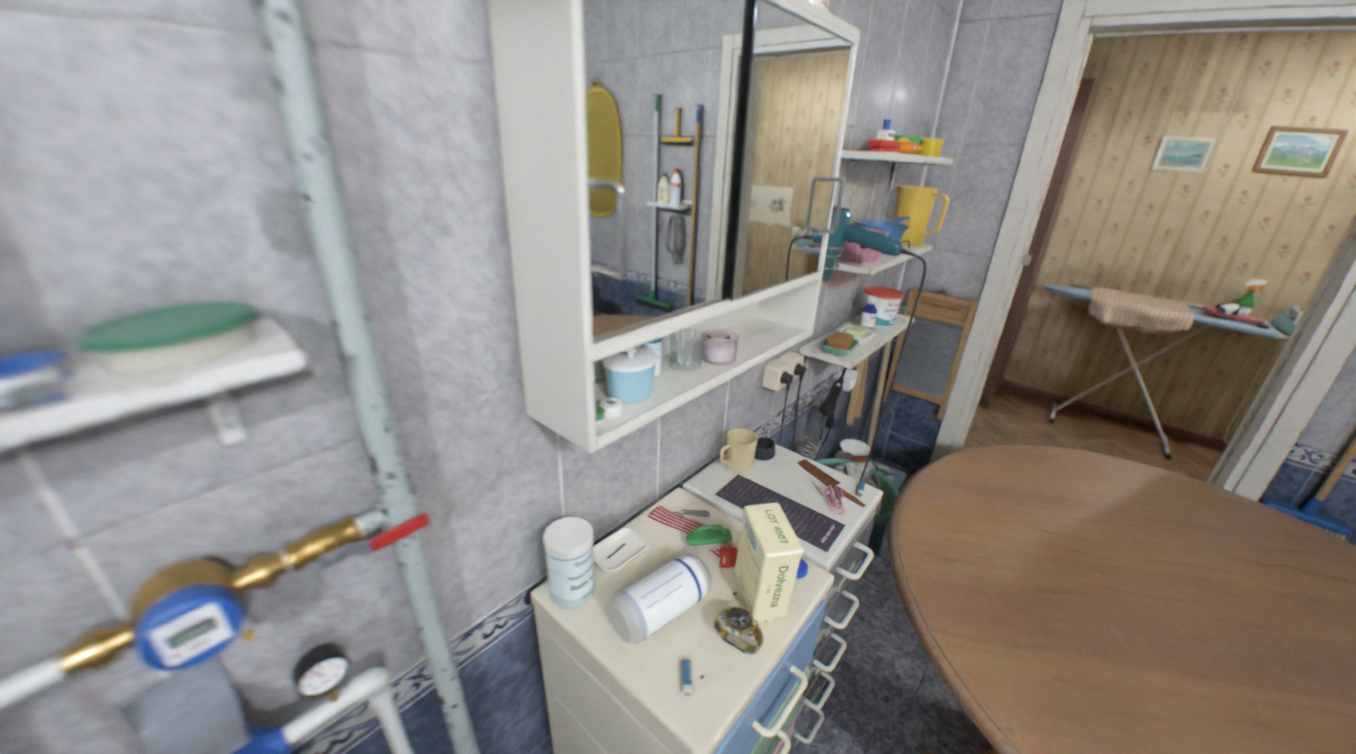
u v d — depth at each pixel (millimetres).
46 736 407
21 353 339
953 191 1825
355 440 549
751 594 787
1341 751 705
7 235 317
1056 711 774
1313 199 2399
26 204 320
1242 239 2626
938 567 1058
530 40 484
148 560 433
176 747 455
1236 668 840
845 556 1181
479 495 708
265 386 466
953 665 848
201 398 431
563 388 637
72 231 341
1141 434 3099
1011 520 1205
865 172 1429
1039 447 1527
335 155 453
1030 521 1204
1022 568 1060
